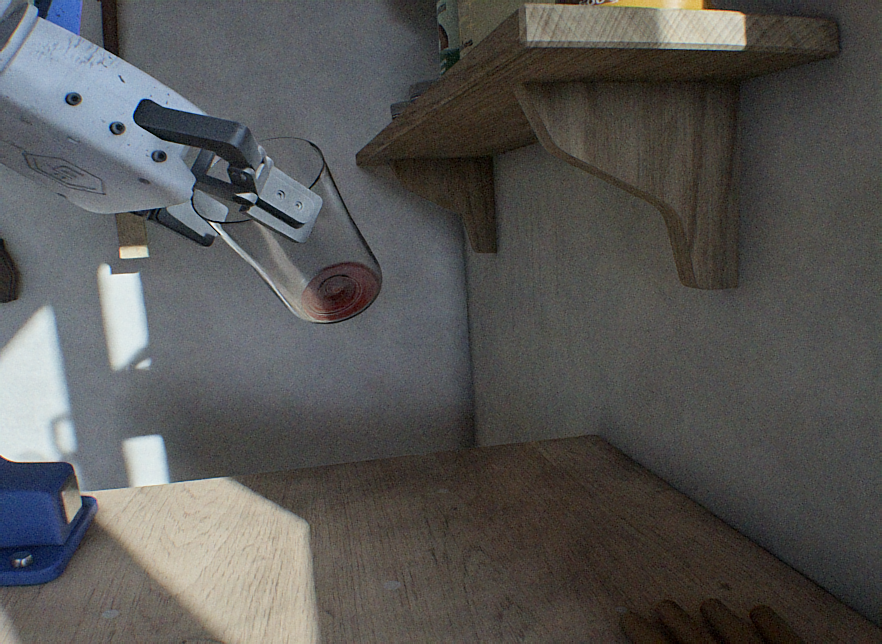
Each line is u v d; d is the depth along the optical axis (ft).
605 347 2.615
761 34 1.331
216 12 4.002
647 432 2.367
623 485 2.240
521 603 1.596
